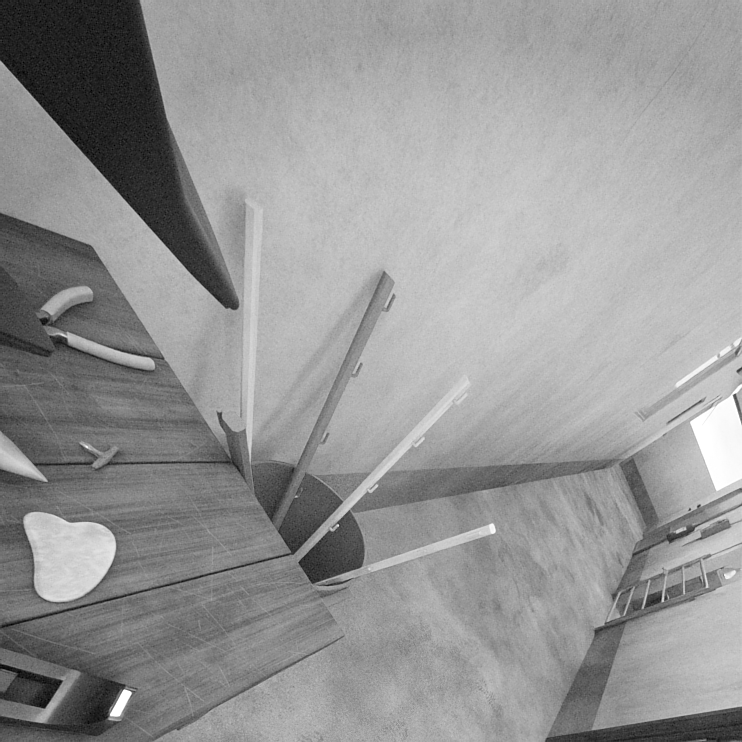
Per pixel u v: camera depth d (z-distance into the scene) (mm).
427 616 2004
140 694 347
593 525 5553
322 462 1198
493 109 535
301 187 497
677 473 9400
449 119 517
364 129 476
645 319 1560
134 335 443
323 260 602
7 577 306
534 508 3809
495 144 581
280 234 534
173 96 371
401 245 652
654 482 9730
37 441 346
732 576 5461
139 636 360
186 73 363
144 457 411
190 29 341
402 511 2115
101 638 339
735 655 2260
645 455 9559
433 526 2308
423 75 459
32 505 330
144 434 418
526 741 2376
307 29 378
